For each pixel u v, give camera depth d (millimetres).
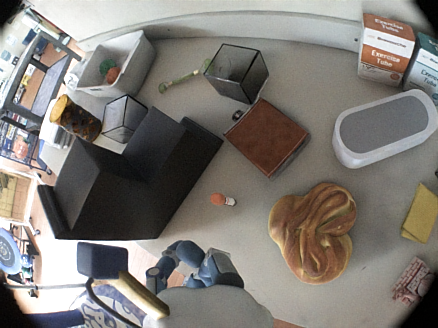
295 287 301
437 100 244
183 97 492
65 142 641
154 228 392
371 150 252
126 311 363
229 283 123
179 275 1273
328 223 274
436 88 224
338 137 277
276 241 310
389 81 305
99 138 582
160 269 185
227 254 178
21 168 2900
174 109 493
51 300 1769
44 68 1623
